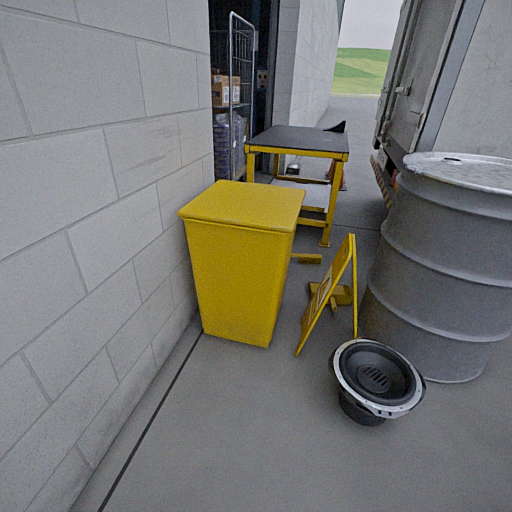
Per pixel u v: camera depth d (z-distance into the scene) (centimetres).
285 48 326.1
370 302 140.7
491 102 131.6
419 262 108.2
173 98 101.9
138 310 103.2
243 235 106.6
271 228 101.3
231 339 144.2
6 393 60.2
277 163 321.0
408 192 108.5
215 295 128.4
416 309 116.8
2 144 51.5
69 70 61.6
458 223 95.5
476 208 90.2
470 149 142.7
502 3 115.2
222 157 310.1
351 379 102.0
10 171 53.6
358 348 116.0
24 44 52.2
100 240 79.1
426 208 102.7
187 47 105.2
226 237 109.1
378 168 260.5
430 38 148.3
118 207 83.8
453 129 140.4
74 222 69.6
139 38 80.4
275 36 322.4
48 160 60.5
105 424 95.6
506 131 135.5
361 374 110.6
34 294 62.6
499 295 100.9
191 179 126.4
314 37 471.2
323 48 676.4
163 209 108.0
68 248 69.2
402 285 118.7
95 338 83.8
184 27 101.1
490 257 94.8
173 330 134.8
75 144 66.2
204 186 141.3
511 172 114.0
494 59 124.1
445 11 131.4
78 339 77.4
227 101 291.8
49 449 74.1
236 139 327.8
